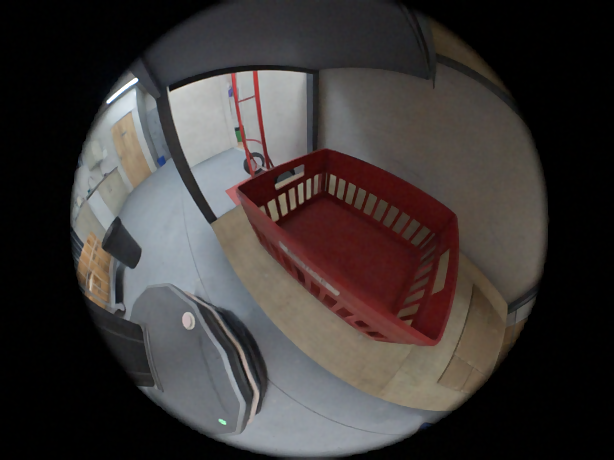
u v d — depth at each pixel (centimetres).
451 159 26.4
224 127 145.2
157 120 143.7
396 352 18.4
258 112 52.1
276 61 19.5
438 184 34.8
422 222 29.5
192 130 113.8
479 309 15.7
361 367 17.5
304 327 25.2
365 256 36.6
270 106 70.1
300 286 32.0
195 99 87.6
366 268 34.2
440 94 15.9
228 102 126.0
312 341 22.9
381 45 7.2
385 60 12.7
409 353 17.2
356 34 5.9
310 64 24.0
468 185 24.8
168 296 22.0
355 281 32.0
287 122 70.5
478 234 26.3
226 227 44.3
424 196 25.9
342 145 57.0
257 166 106.7
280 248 23.9
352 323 22.9
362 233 42.0
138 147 116.1
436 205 24.3
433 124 24.8
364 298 12.4
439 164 31.0
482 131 11.2
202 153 145.0
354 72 29.7
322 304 28.9
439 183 34.3
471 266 29.0
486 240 23.0
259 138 101.9
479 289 20.8
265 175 29.8
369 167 33.4
